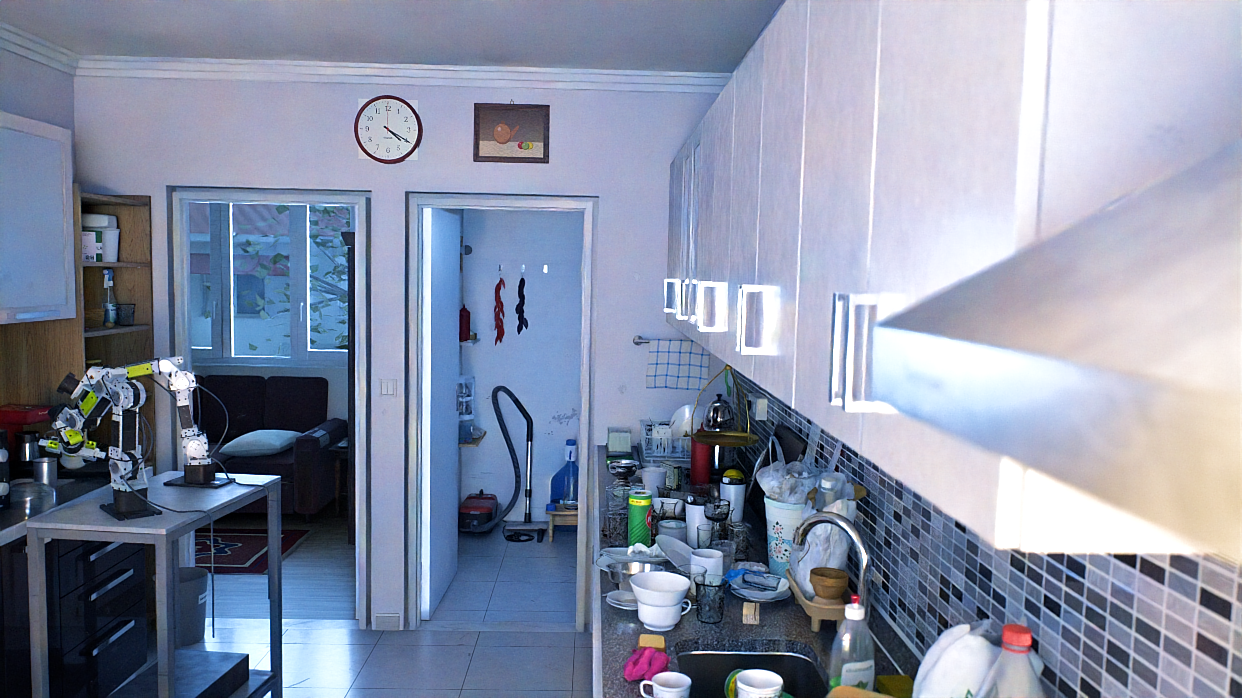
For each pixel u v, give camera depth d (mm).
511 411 6393
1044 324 423
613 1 3137
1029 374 400
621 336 4361
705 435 3470
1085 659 1258
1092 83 743
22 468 3503
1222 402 277
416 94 4244
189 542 4432
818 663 1993
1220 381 282
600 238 4319
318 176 4265
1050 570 1358
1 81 3697
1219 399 279
